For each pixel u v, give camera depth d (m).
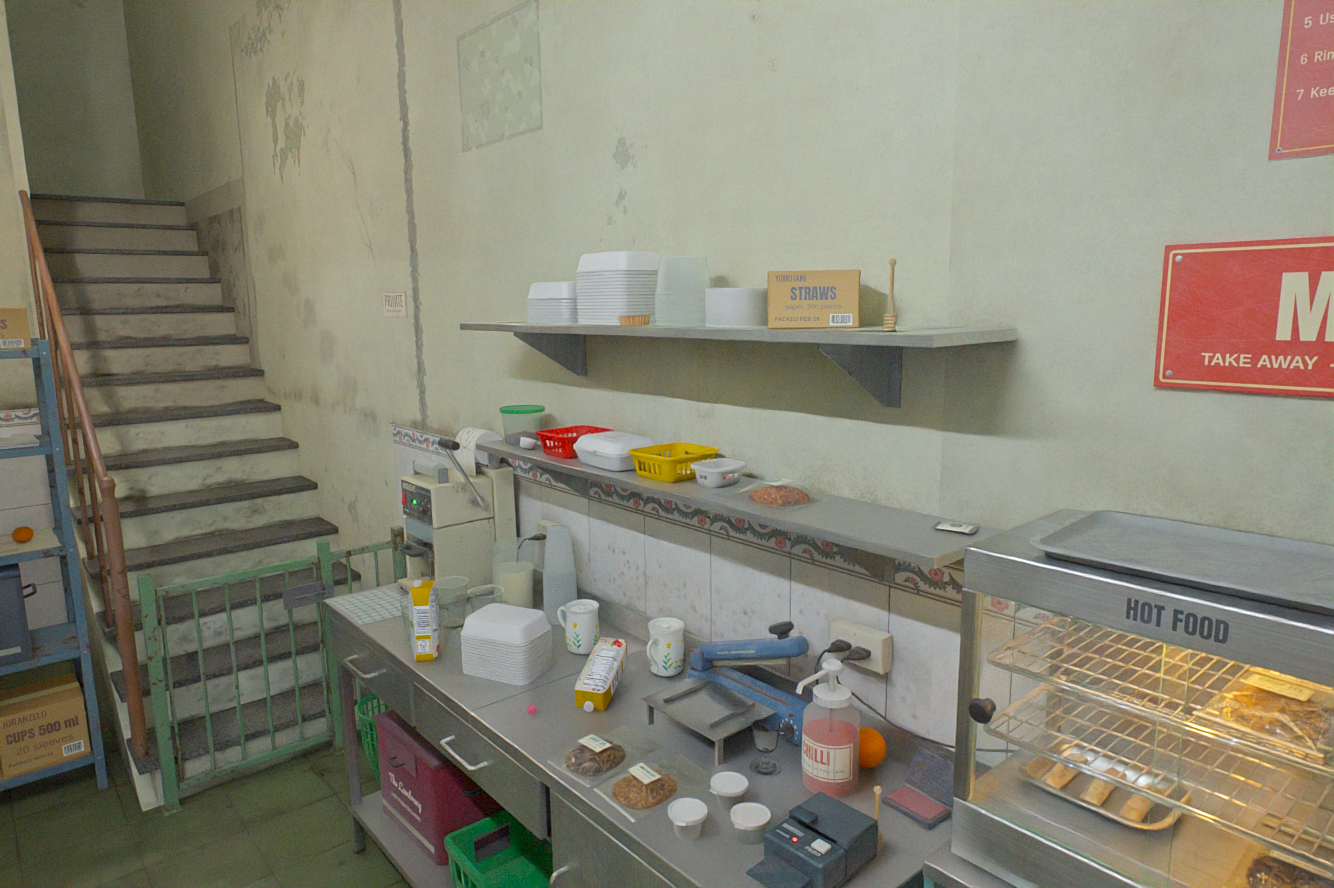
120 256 5.006
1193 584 0.951
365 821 2.590
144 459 3.914
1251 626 0.883
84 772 3.197
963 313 1.433
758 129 1.731
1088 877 1.051
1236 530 1.119
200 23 4.810
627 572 2.266
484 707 1.867
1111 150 1.225
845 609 1.707
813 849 1.276
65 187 6.277
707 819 1.454
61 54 6.170
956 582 1.501
